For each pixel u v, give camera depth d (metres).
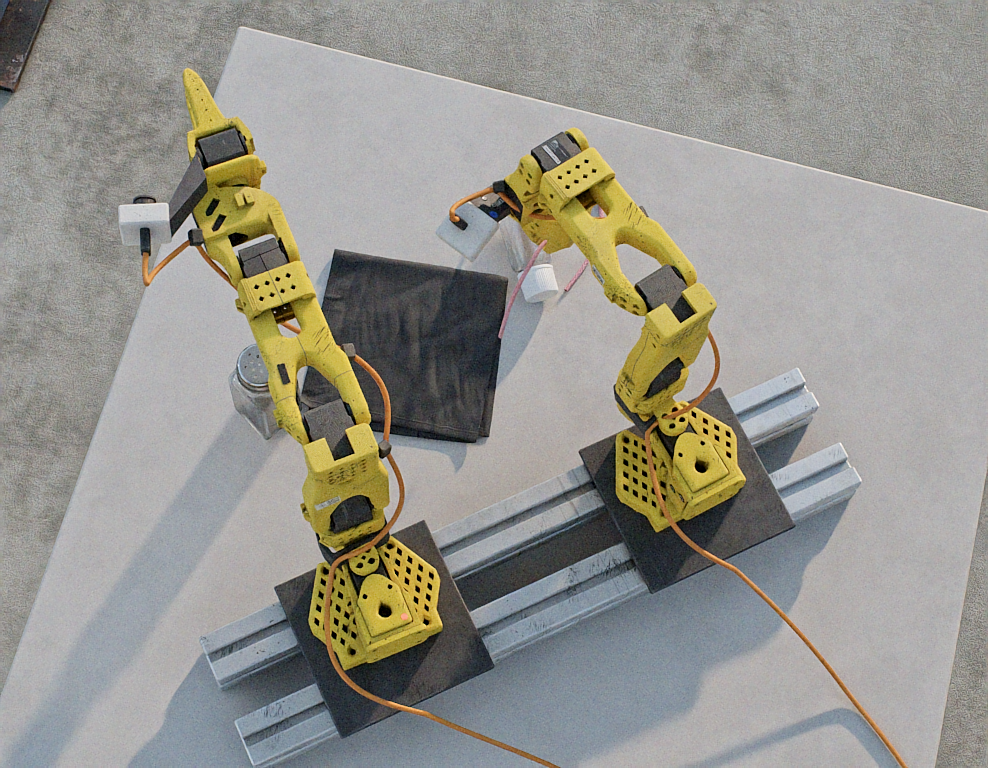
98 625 1.665
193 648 1.660
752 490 1.677
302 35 2.753
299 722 1.607
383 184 1.824
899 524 1.719
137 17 2.755
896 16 2.793
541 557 1.698
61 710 1.638
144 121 2.696
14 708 1.637
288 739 1.594
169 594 1.677
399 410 1.739
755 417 1.708
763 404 1.720
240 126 1.491
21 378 2.554
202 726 1.637
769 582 1.697
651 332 1.473
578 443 1.737
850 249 1.814
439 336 1.766
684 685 1.662
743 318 1.786
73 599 1.672
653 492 1.665
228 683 1.635
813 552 1.708
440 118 1.851
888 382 1.768
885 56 2.769
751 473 1.683
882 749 1.647
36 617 1.666
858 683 1.667
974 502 1.729
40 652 1.655
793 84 2.748
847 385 1.765
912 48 2.775
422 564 1.627
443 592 1.637
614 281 1.477
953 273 1.809
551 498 1.677
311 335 1.454
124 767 1.622
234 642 1.625
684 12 2.785
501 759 1.634
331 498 1.468
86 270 2.613
